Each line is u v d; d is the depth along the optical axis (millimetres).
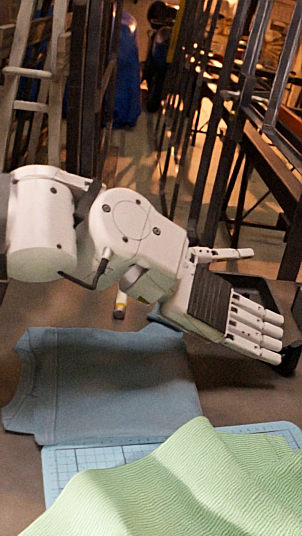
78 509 401
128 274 576
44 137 2809
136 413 531
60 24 1354
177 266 522
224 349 708
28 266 450
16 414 485
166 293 556
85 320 668
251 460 535
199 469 478
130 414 526
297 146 1797
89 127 1677
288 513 441
